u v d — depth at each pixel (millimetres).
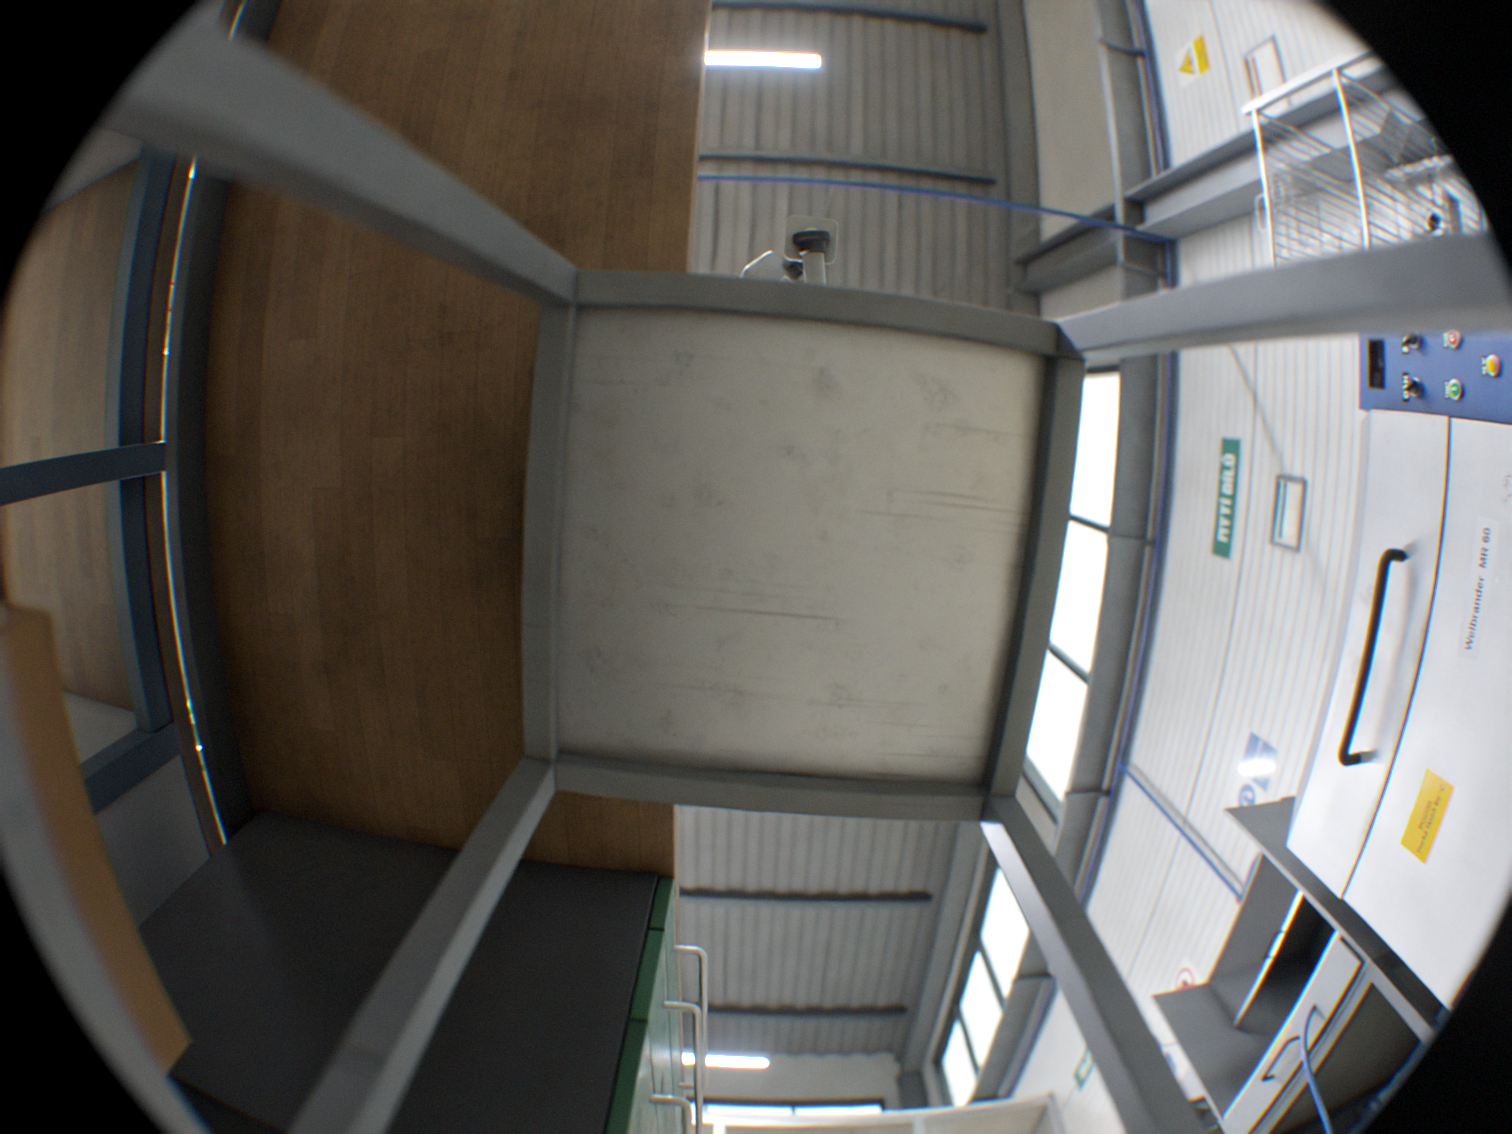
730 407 581
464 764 778
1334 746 948
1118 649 3050
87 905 230
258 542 723
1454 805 623
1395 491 817
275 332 669
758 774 642
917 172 4498
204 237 603
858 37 4262
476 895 419
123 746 673
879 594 613
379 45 591
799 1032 6108
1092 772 3183
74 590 739
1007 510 597
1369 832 817
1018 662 596
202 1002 438
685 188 645
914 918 5827
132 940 263
